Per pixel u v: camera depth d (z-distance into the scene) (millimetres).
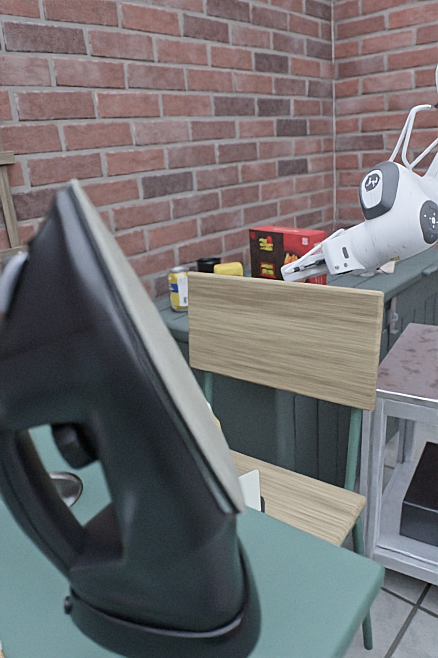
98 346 229
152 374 234
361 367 773
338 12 1905
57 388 245
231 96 1581
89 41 1174
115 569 288
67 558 298
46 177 1160
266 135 1752
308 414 1183
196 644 285
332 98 2038
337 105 2040
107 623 301
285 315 837
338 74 1990
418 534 1075
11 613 338
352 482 840
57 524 294
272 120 1762
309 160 1987
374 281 1481
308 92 1895
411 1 1716
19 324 245
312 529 752
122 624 296
